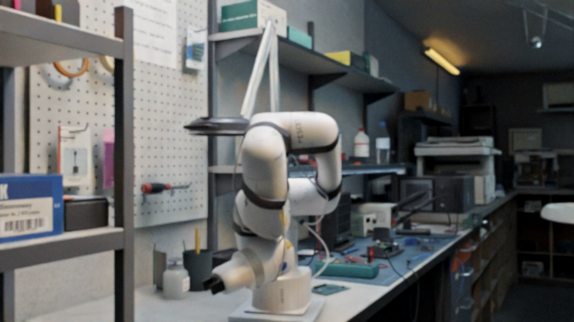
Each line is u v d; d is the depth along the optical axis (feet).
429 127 14.395
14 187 2.383
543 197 18.042
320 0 8.034
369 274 4.748
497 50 14.782
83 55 3.045
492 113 18.230
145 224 4.562
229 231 5.811
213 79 5.410
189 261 4.340
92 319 3.591
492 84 19.351
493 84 19.335
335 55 7.552
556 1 10.284
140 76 4.524
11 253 2.287
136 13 4.486
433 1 10.246
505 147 19.129
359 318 3.737
